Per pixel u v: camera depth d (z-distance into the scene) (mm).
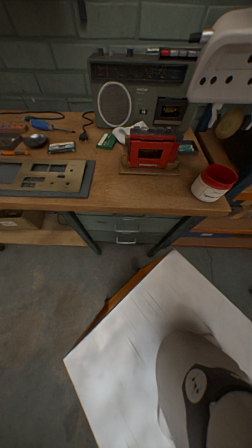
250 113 597
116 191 342
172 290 309
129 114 465
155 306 292
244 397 132
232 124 217
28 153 416
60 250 1098
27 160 374
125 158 359
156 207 317
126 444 199
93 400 221
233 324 277
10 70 505
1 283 962
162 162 358
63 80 523
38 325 838
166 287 313
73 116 574
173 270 333
